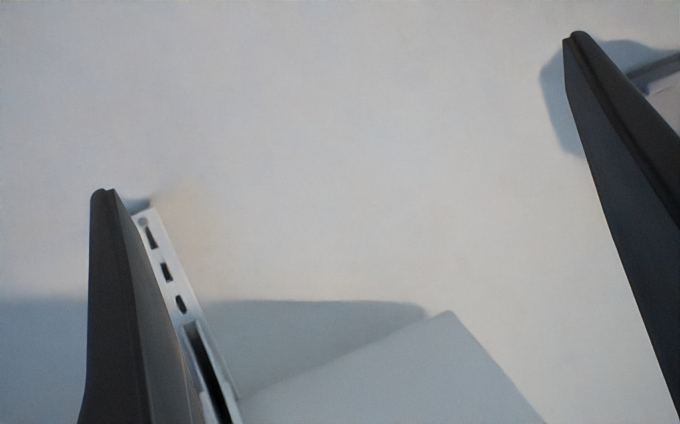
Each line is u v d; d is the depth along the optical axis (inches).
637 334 36.55
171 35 31.48
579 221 35.18
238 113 32.37
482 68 33.37
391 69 32.87
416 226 34.23
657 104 32.58
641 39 34.05
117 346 5.68
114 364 5.63
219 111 32.26
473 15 32.91
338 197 33.55
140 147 32.10
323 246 33.85
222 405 33.76
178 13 31.36
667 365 6.62
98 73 31.38
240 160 32.73
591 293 35.88
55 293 32.71
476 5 32.86
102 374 5.61
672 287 5.97
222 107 32.25
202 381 31.81
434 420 29.24
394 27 32.58
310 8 32.00
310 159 33.10
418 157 33.69
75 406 33.68
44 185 31.88
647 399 37.23
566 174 34.70
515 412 28.31
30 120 31.36
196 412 6.56
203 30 31.61
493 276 35.11
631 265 6.54
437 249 34.54
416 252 34.44
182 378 6.45
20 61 30.91
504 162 34.23
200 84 31.97
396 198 33.89
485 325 35.48
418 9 32.57
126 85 31.60
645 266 6.29
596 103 6.03
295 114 32.68
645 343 36.69
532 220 34.88
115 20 31.10
